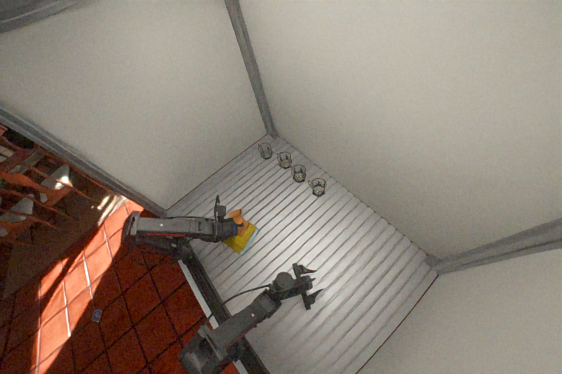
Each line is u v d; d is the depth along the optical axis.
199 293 0.875
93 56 0.534
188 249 0.929
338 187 1.036
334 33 0.487
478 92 0.325
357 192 0.957
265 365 0.694
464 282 0.543
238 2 0.684
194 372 0.383
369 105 0.560
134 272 1.830
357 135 0.689
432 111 0.423
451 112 0.389
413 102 0.446
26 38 0.419
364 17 0.400
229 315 0.785
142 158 0.858
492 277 0.443
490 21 0.251
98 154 0.716
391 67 0.433
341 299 0.775
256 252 0.933
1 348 1.611
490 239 0.494
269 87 0.959
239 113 1.072
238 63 0.887
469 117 0.365
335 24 0.466
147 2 0.541
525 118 0.288
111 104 0.651
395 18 0.354
